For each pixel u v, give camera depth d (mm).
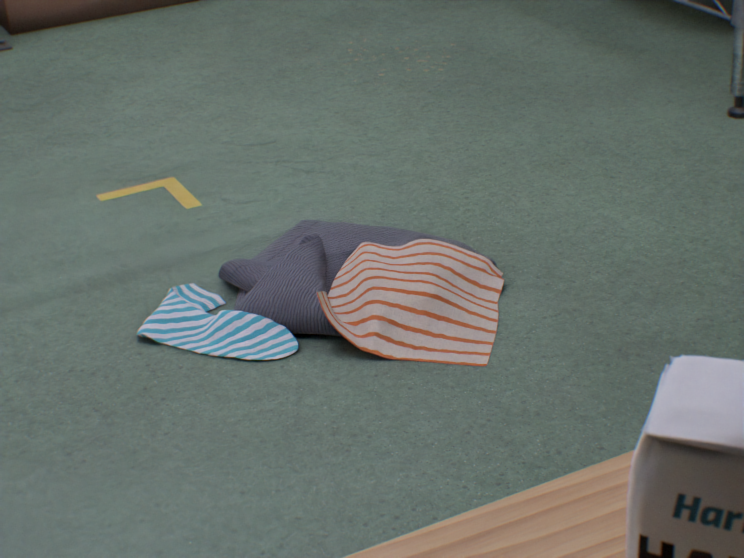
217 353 1305
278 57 2101
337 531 1059
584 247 1474
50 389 1266
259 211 1597
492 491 1095
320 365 1281
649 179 1625
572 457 1131
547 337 1307
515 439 1158
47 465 1157
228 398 1238
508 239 1500
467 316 1327
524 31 2159
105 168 1737
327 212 1585
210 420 1207
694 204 1557
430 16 2254
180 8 2367
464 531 698
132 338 1344
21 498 1117
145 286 1441
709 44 2059
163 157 1760
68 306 1410
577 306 1358
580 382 1233
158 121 1878
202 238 1539
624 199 1578
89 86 2023
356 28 2215
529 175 1653
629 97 1874
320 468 1134
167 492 1115
